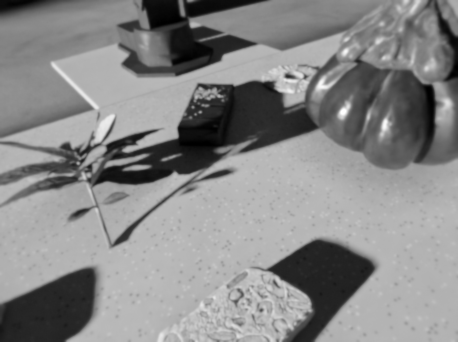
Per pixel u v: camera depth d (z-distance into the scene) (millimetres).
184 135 314
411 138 222
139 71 673
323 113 264
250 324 166
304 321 171
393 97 223
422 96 220
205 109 334
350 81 245
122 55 783
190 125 312
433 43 209
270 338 160
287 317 168
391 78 232
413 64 222
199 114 327
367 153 250
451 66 209
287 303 174
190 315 172
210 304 176
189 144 320
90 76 692
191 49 705
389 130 225
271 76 428
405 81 223
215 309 174
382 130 228
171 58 676
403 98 220
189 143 319
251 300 176
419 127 220
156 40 653
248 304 175
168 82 642
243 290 181
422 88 222
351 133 251
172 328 167
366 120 245
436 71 208
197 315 172
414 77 223
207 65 697
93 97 611
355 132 250
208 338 162
